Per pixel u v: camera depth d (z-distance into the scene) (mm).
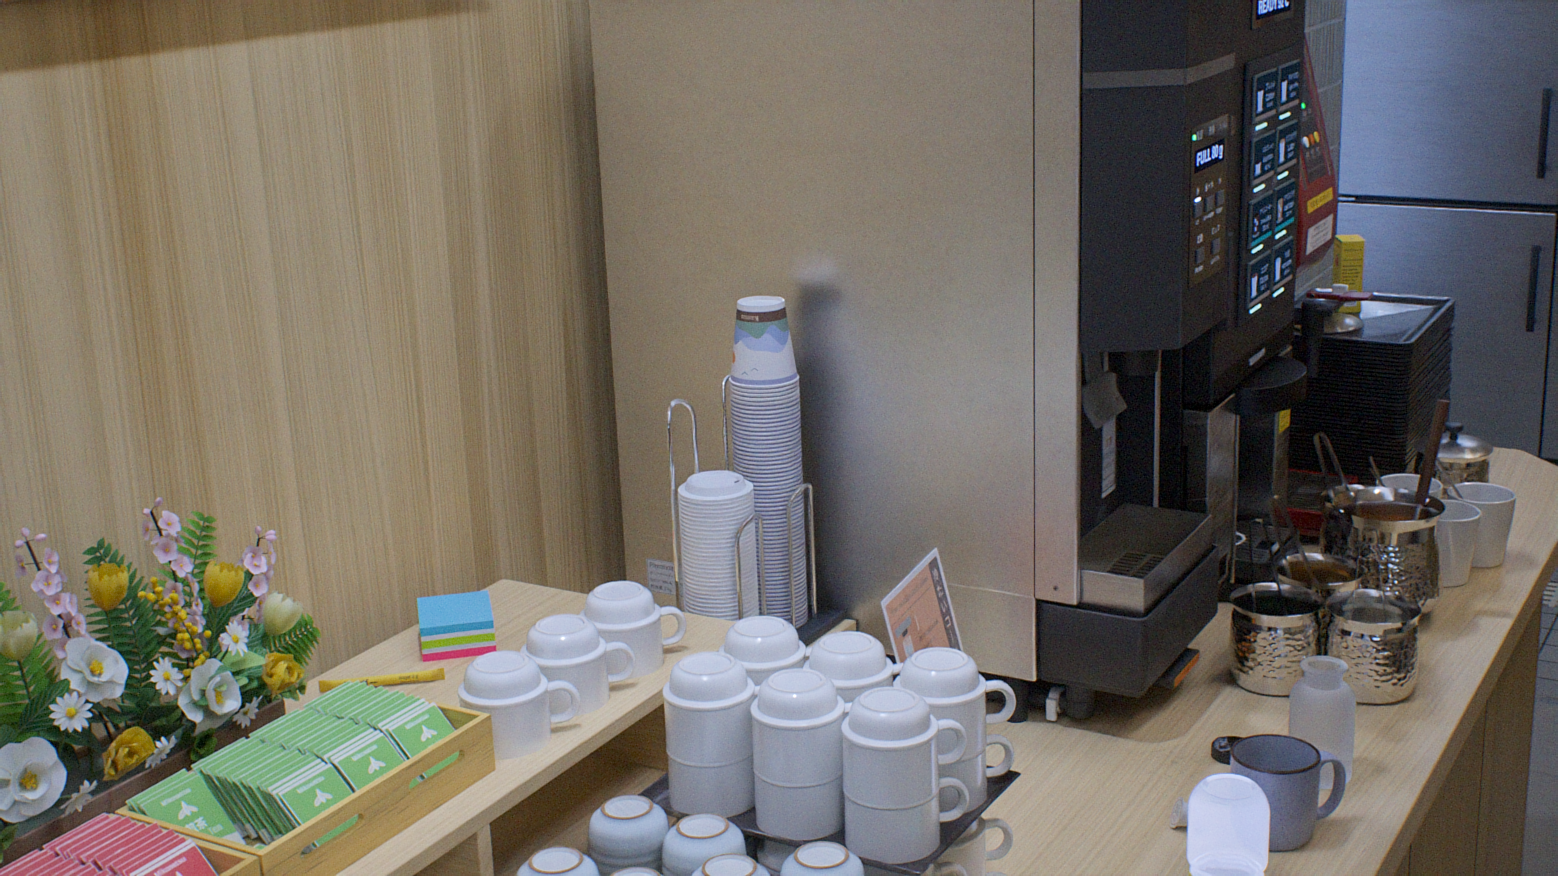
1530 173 5283
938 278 2145
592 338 2452
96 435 1786
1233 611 2322
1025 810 2052
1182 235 2048
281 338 1978
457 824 1668
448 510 2241
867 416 2238
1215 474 2455
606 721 1857
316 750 1676
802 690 1693
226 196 1892
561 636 1862
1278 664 2280
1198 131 2050
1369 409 2901
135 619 1851
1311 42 4617
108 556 1718
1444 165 5391
